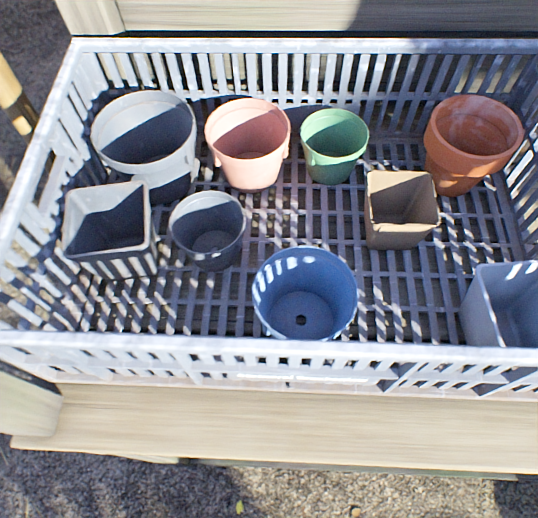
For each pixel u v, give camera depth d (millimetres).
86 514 1186
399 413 472
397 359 338
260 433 467
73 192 492
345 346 336
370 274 538
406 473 1084
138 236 570
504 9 546
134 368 417
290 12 563
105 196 506
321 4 552
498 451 451
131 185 497
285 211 588
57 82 493
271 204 611
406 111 689
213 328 525
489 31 588
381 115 608
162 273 548
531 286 468
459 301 532
